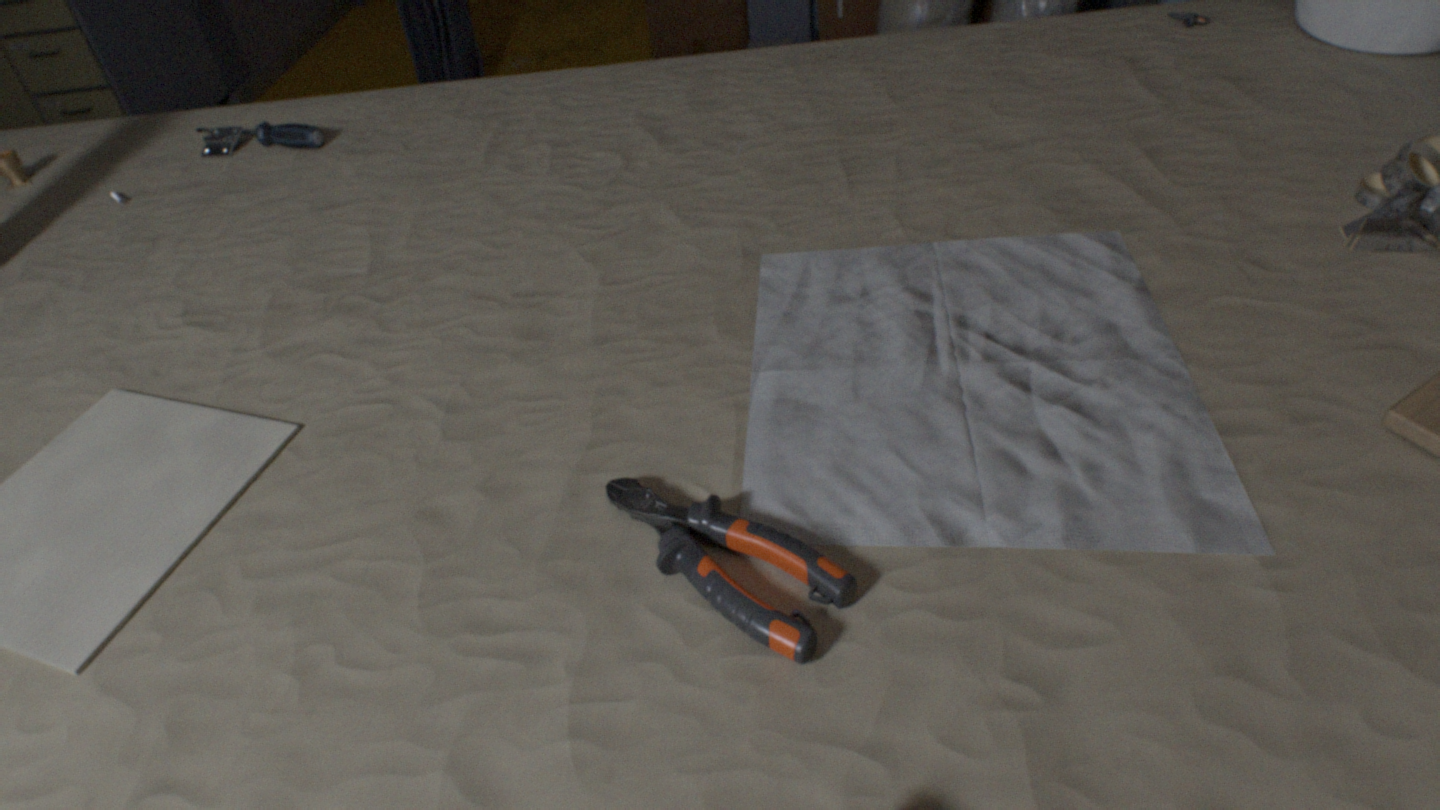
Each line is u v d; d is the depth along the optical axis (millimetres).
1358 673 448
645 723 480
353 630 554
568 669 512
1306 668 454
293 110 1256
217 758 499
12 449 744
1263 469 552
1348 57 944
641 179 954
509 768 471
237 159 1150
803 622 502
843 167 914
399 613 559
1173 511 536
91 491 682
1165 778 423
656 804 446
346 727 503
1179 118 895
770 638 490
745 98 1076
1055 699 459
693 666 502
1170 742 435
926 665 483
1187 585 498
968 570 525
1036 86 993
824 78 1088
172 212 1055
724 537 549
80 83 3061
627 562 565
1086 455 579
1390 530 507
